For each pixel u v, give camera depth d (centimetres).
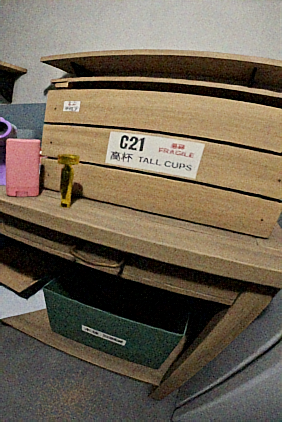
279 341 28.3
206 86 27.2
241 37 52.9
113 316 49.9
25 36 73.6
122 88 35.9
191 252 26.9
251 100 29.6
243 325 31.1
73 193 41.3
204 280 30.7
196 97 28.2
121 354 58.1
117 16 60.4
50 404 49.8
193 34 56.9
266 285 25.3
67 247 36.9
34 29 71.1
